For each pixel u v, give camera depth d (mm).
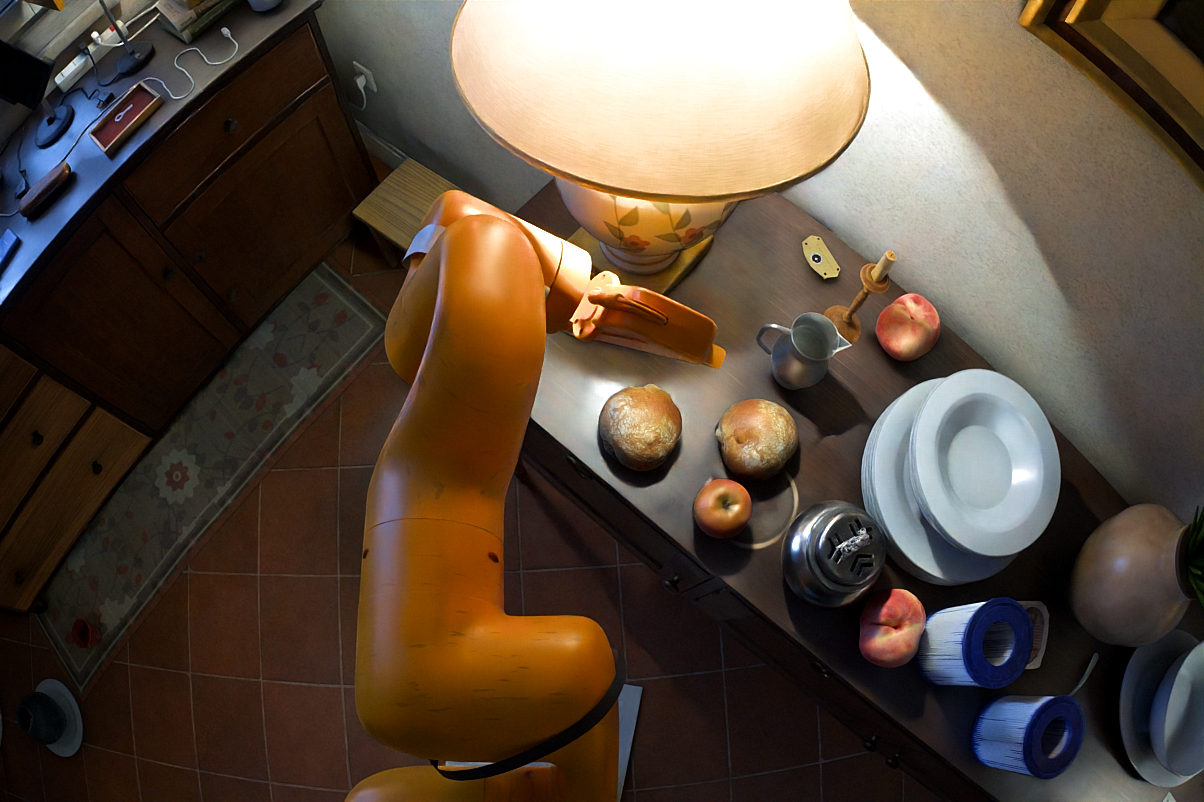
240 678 1640
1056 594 778
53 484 1446
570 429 868
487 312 400
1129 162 508
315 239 1866
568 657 333
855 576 693
